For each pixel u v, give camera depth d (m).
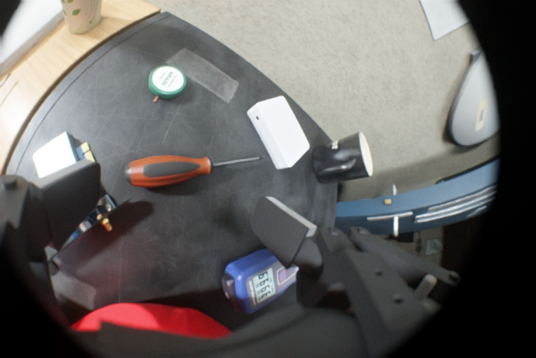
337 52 0.187
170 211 0.118
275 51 0.229
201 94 0.171
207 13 0.195
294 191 0.209
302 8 0.150
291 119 0.217
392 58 0.140
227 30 0.218
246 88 0.217
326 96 0.268
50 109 0.068
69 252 0.050
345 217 0.396
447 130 0.139
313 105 0.301
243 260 0.123
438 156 0.204
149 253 0.094
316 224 0.218
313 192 0.235
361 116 0.267
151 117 0.132
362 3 0.103
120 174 0.103
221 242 0.132
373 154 0.345
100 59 0.108
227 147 0.170
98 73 0.106
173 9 0.192
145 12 0.156
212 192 0.145
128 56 0.130
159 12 0.179
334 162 0.214
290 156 0.190
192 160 0.123
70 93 0.084
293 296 0.149
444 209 0.143
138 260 0.086
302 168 0.234
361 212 0.344
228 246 0.134
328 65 0.213
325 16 0.147
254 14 0.182
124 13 0.134
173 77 0.144
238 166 0.170
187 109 0.156
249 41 0.227
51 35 0.059
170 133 0.139
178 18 0.189
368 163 0.211
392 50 0.130
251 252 0.144
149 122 0.130
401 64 0.137
